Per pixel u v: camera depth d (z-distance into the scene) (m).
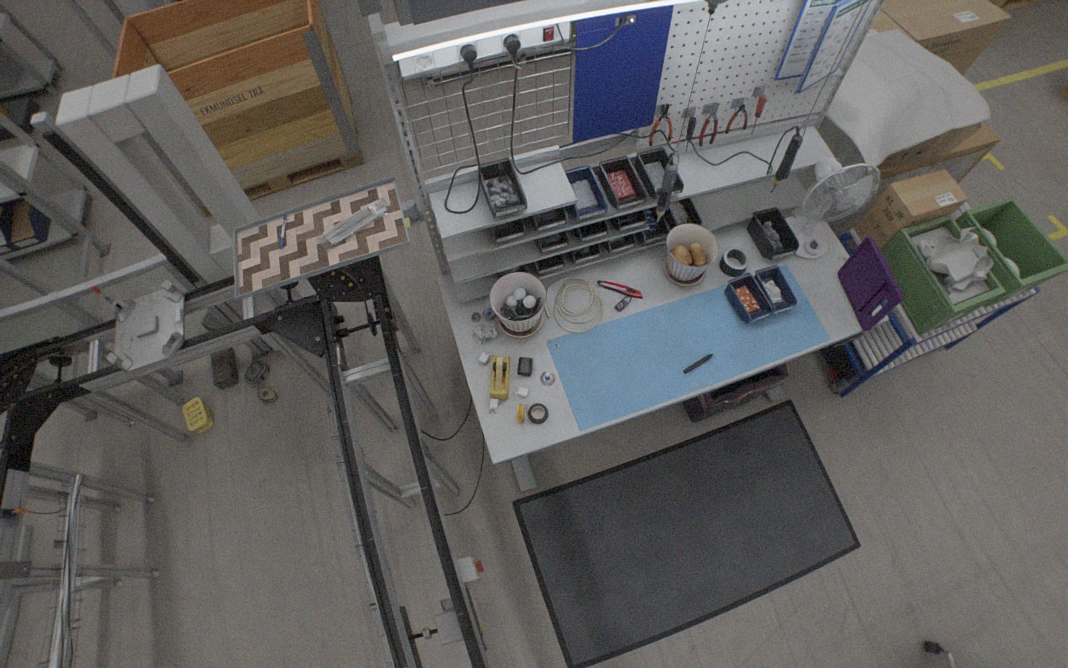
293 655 2.244
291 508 2.568
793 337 1.871
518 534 2.500
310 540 2.495
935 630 2.185
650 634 2.261
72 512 1.925
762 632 2.240
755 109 1.742
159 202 1.797
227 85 2.685
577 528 2.495
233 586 2.386
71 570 1.839
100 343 2.069
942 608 2.226
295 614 2.331
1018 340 2.843
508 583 2.398
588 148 1.705
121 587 2.372
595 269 2.022
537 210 1.595
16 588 1.867
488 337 1.891
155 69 1.491
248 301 2.117
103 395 2.078
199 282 2.278
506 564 2.438
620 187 1.762
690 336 1.886
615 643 2.250
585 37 1.277
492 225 1.589
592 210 1.704
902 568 2.321
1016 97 3.829
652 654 2.227
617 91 1.469
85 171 1.568
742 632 2.247
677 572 2.382
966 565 2.305
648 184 1.748
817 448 2.622
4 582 1.645
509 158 1.628
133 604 2.335
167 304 2.039
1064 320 2.894
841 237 2.301
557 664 2.225
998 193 3.367
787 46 1.473
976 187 3.395
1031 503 2.421
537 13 1.028
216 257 2.161
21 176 2.698
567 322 1.927
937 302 1.894
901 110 1.836
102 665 2.212
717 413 2.698
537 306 1.861
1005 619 2.192
